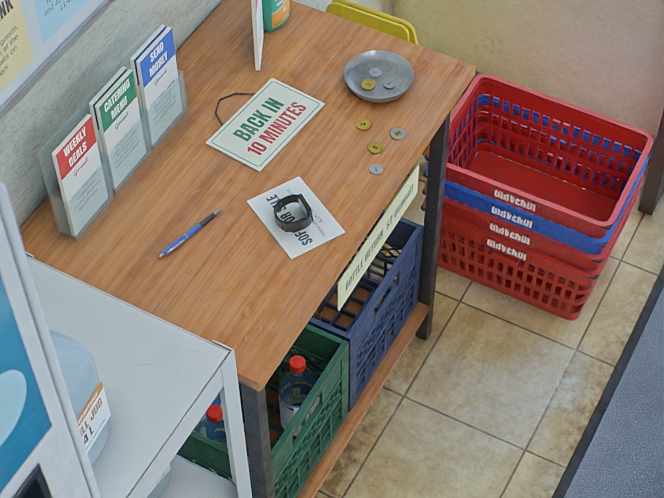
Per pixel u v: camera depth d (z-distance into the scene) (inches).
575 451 113.00
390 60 95.43
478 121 124.55
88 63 86.22
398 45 96.90
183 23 96.25
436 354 119.63
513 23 130.32
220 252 84.39
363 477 111.53
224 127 91.30
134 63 84.51
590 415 115.41
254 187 87.94
